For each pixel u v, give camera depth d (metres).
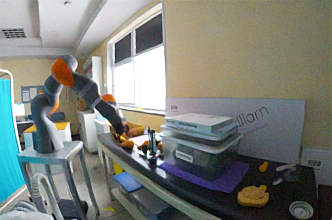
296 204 0.299
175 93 1.443
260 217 0.323
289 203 0.331
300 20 0.563
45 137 0.853
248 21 0.836
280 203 0.350
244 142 0.865
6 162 0.845
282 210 0.314
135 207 1.204
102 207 1.332
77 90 0.796
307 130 0.608
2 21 1.441
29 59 3.023
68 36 2.702
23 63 2.907
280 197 0.380
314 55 0.542
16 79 2.798
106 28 2.287
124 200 1.304
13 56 2.458
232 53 0.972
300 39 0.593
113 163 2.062
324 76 0.509
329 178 0.405
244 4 0.827
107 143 1.206
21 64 2.867
